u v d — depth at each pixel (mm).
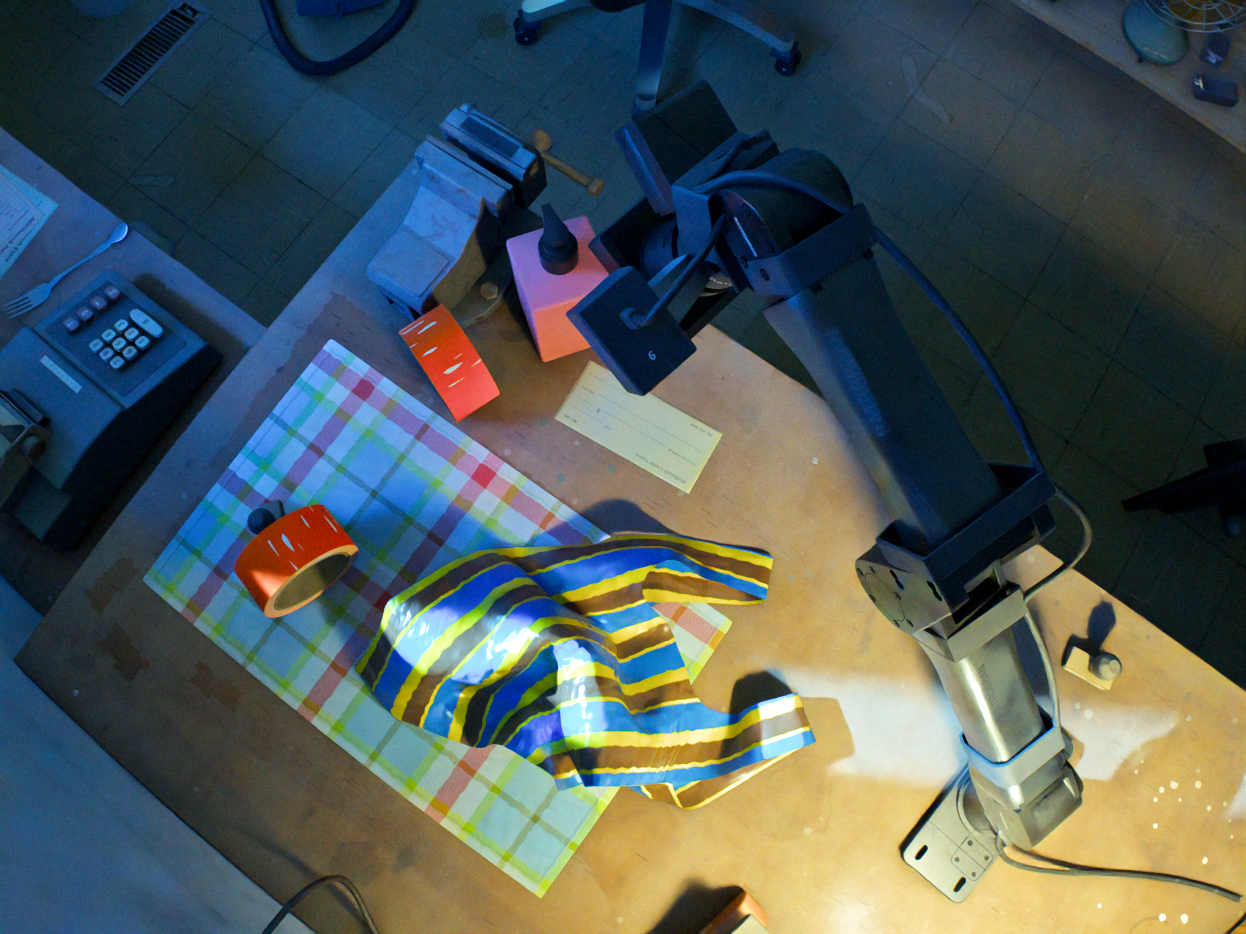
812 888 767
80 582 833
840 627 826
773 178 462
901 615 566
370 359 891
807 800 787
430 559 840
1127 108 1974
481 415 877
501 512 852
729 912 739
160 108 1964
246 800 783
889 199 1901
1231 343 1823
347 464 863
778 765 795
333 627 823
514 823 781
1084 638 822
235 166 1921
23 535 1005
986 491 492
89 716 800
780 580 837
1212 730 798
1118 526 1721
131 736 796
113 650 816
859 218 466
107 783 740
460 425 874
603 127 1942
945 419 490
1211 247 1883
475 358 793
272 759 793
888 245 470
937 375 1799
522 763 794
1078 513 506
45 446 904
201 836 780
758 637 824
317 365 889
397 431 872
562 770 762
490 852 774
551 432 872
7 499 915
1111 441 1765
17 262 1097
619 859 774
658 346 538
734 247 514
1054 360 1809
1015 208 1899
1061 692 810
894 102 1965
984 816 715
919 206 1897
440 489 857
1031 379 1798
